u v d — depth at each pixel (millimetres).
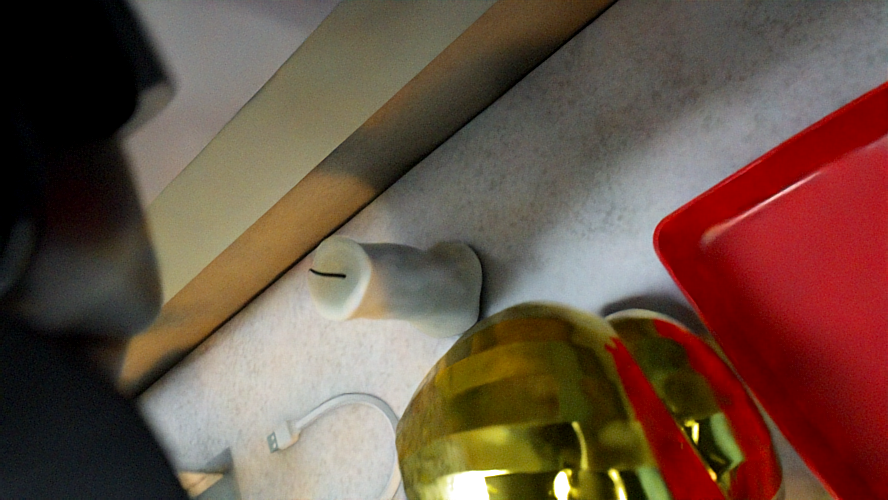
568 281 393
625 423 247
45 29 71
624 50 400
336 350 504
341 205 510
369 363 480
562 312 295
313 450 499
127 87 65
